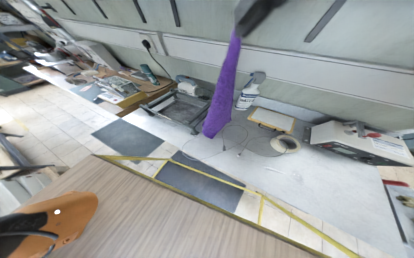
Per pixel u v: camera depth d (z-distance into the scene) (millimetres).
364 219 267
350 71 259
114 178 310
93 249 221
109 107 507
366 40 223
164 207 269
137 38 481
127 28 458
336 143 328
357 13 201
